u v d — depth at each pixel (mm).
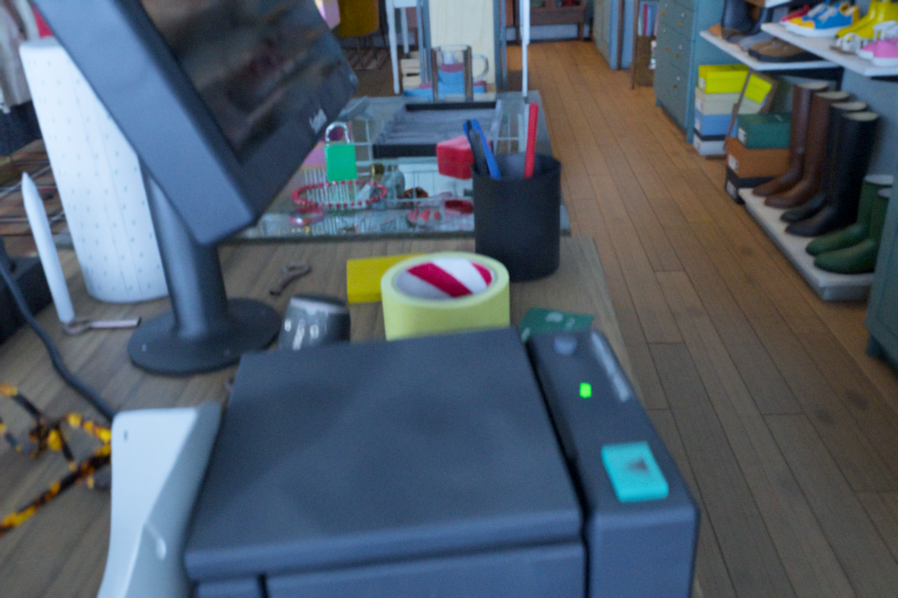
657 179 3830
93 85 384
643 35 5992
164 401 566
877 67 2255
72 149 655
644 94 5519
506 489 286
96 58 378
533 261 706
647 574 289
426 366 367
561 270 733
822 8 2859
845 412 2048
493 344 381
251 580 276
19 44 3529
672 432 2010
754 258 2943
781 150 3345
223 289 630
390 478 296
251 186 418
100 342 652
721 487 1814
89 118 643
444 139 1145
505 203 682
